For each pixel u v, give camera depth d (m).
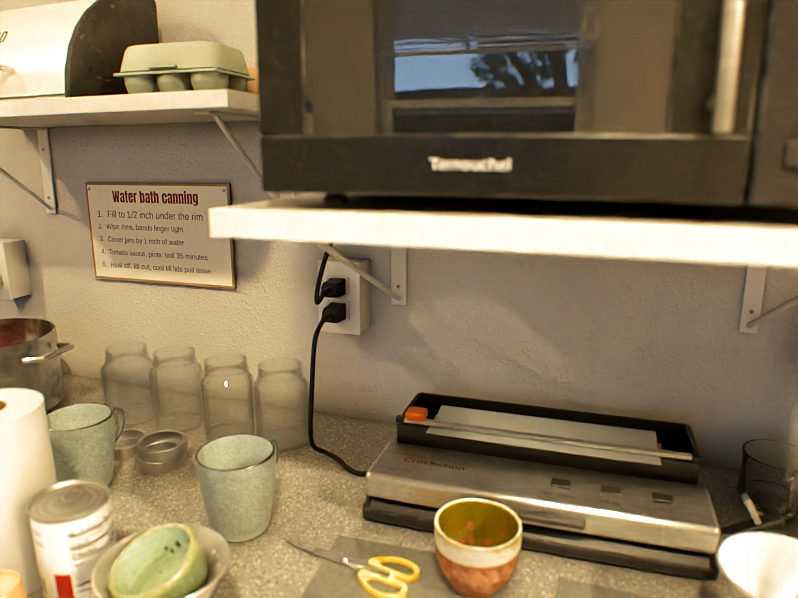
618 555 0.633
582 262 0.850
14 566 0.577
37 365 0.952
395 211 0.494
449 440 0.768
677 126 0.406
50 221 1.134
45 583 0.559
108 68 0.838
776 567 0.553
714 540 0.595
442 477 0.695
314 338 0.849
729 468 0.845
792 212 0.519
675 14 0.393
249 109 0.722
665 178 0.416
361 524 0.720
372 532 0.705
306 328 1.012
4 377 0.908
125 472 0.832
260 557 0.658
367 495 0.783
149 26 0.908
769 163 0.393
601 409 0.888
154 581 0.549
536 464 0.724
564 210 0.512
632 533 0.620
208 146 0.992
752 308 0.788
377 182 0.481
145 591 0.539
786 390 0.803
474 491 0.669
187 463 0.860
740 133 0.396
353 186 0.488
